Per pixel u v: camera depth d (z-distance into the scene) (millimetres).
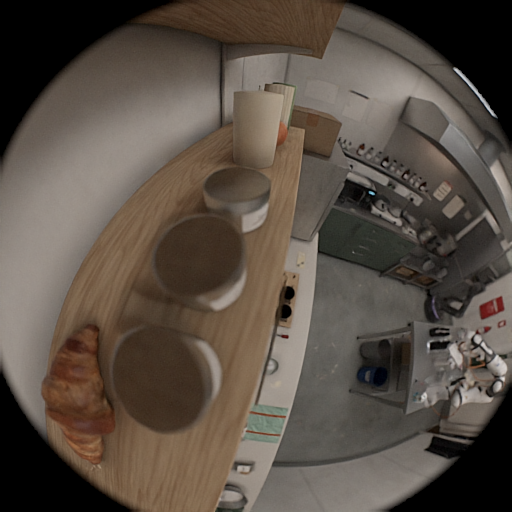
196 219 109
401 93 489
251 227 153
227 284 88
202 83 195
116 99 76
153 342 67
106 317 101
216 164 224
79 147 72
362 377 1300
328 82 717
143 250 138
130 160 162
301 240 1127
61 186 72
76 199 100
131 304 112
